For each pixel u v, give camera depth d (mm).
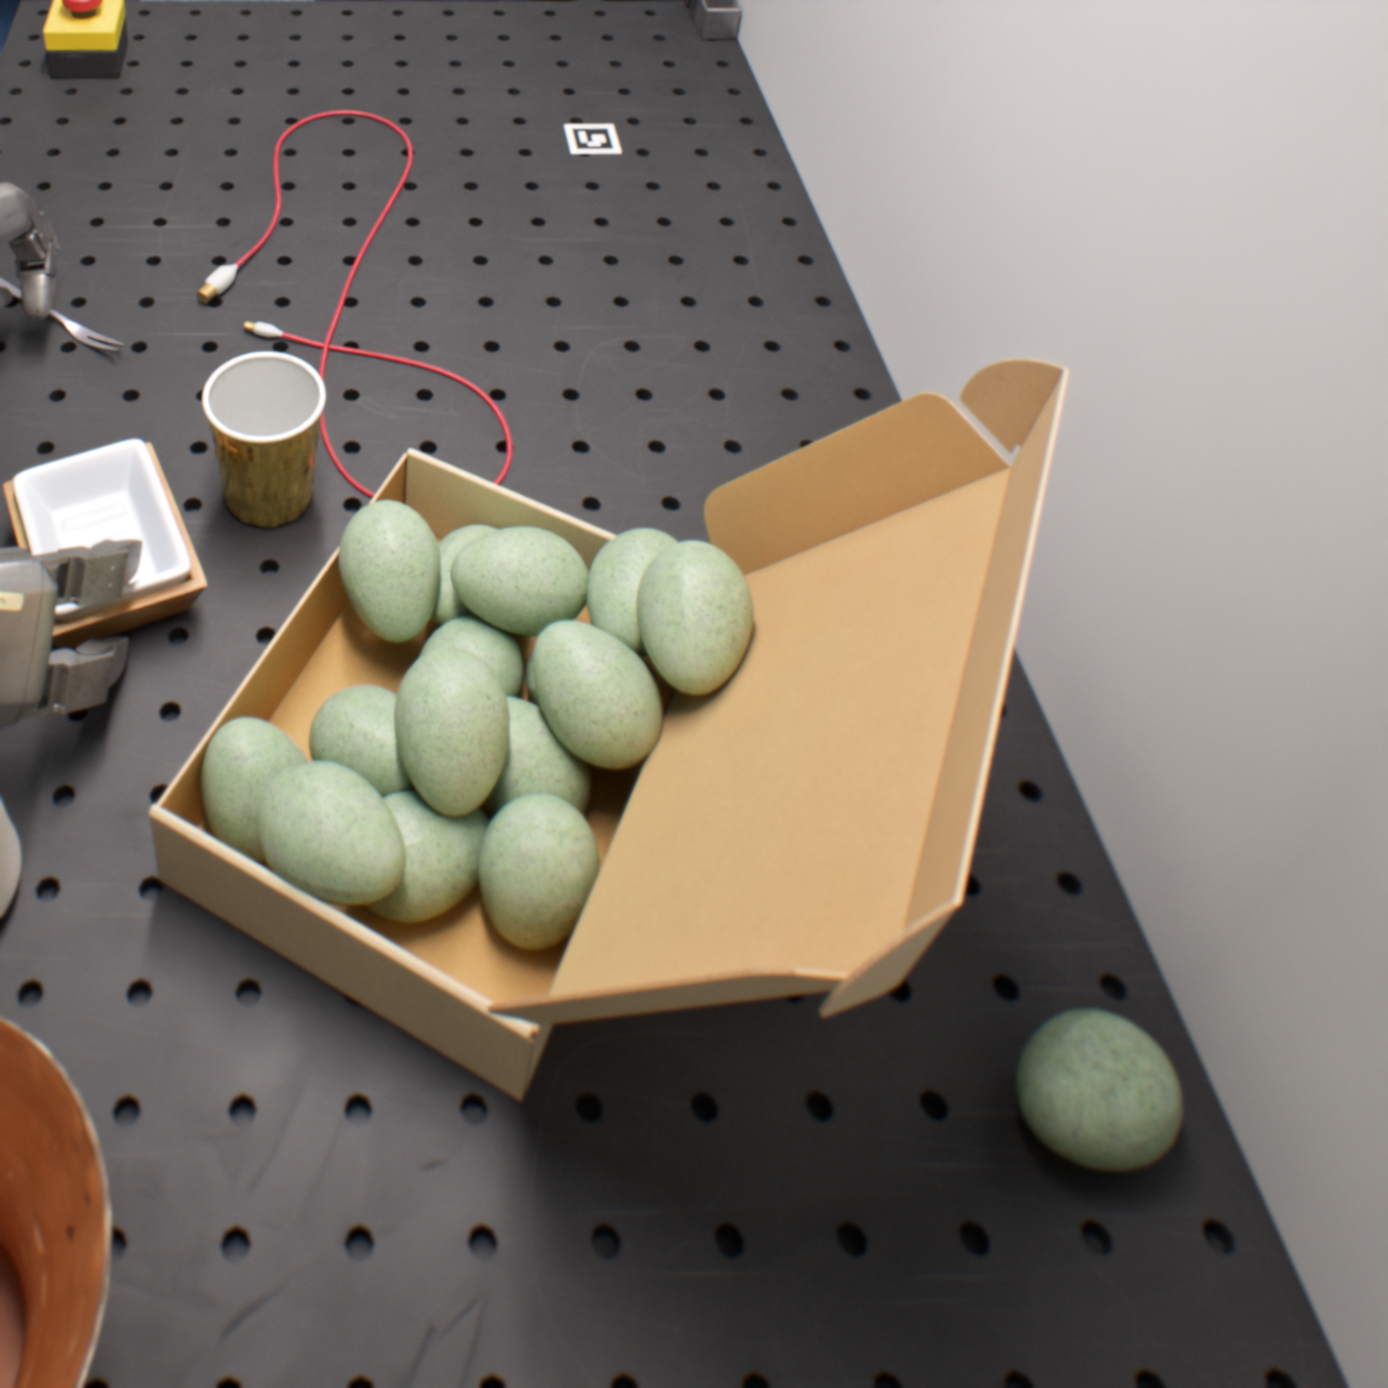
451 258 1124
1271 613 601
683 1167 615
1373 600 542
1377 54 540
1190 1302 577
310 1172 613
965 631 571
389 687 806
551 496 924
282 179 1210
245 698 744
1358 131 550
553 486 931
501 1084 636
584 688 694
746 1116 631
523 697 801
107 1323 570
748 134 1269
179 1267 585
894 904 483
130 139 1259
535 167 1226
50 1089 519
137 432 969
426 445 967
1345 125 557
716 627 682
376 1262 587
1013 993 681
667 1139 624
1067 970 683
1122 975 681
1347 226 556
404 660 821
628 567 751
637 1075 645
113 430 971
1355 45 551
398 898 670
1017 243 826
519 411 987
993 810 749
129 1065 647
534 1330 569
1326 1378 557
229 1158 617
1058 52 779
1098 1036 606
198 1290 579
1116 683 721
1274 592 599
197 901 706
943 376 928
